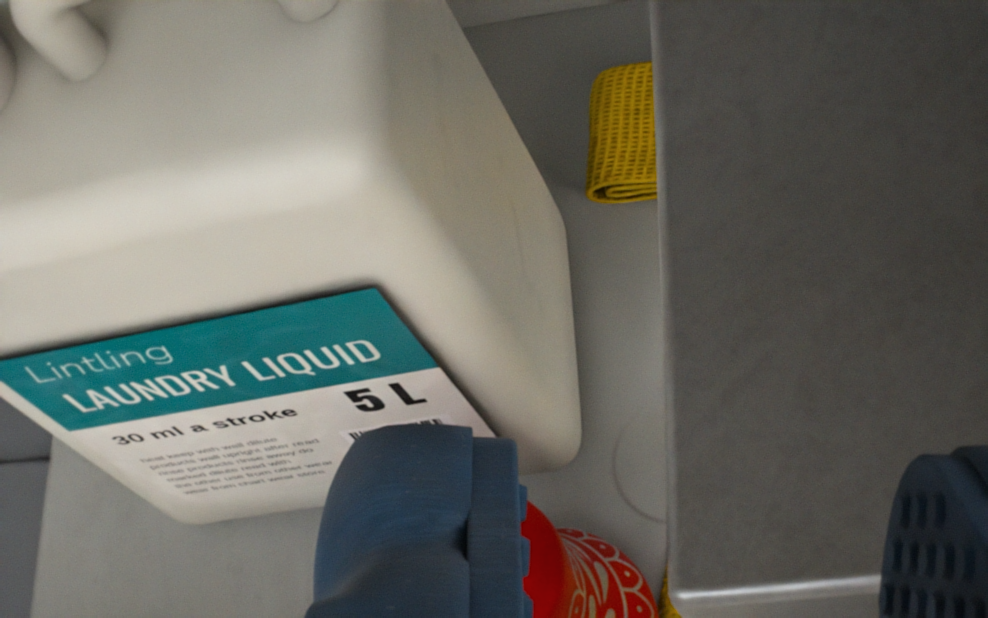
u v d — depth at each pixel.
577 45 0.730
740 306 0.268
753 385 0.261
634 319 0.659
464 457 0.117
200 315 0.496
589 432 0.643
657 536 0.615
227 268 0.472
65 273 0.469
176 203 0.445
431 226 0.476
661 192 0.283
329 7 0.453
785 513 0.249
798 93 0.283
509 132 0.596
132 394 0.538
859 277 0.264
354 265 0.475
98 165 0.454
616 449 0.636
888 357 0.256
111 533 0.689
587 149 0.703
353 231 0.457
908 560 0.124
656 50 0.297
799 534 0.247
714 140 0.284
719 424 0.260
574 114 0.714
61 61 0.463
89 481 0.704
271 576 0.656
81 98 0.469
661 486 0.623
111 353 0.510
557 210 0.662
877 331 0.258
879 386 0.254
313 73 0.445
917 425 0.249
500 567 0.103
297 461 0.595
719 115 0.286
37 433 0.900
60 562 0.690
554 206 0.656
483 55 0.744
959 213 0.263
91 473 0.706
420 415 0.563
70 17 0.455
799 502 0.250
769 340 0.263
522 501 0.117
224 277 0.477
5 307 0.487
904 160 0.271
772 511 0.250
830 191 0.272
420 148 0.476
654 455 0.630
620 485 0.629
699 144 0.284
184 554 0.673
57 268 0.466
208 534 0.674
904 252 0.263
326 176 0.435
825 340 0.260
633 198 0.682
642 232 0.676
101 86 0.468
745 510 0.252
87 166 0.455
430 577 0.100
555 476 0.639
